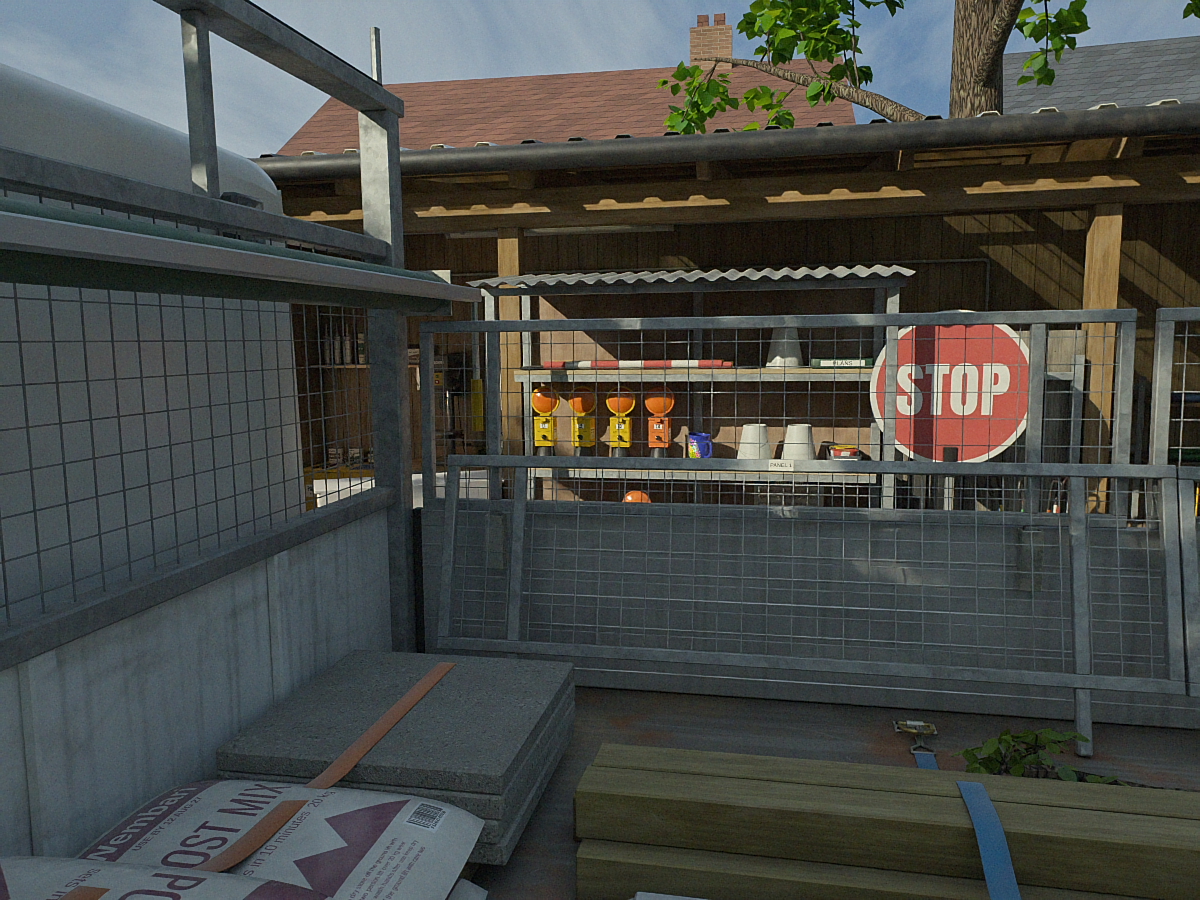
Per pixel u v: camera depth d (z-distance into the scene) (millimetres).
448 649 2135
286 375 2011
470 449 6942
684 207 3998
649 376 3789
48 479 1376
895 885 1199
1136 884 1169
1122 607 1831
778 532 1949
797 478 3719
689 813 1278
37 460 1356
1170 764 1691
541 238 6662
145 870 879
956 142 3412
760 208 3934
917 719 1892
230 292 1280
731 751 1753
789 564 1954
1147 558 1738
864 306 3886
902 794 1283
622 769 1364
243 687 1538
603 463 1960
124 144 1518
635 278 3622
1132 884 1170
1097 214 3671
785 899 1222
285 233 1601
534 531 2060
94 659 1207
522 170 3940
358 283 1493
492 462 2010
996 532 1861
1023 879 1196
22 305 1327
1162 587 1735
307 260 1459
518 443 4270
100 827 1223
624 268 6567
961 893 1181
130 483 1546
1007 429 3460
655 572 2014
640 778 1336
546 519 2049
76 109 1422
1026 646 1876
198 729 1422
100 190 1173
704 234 6426
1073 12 7974
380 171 1987
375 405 2056
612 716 1921
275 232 1570
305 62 1640
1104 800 1265
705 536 1983
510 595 1966
